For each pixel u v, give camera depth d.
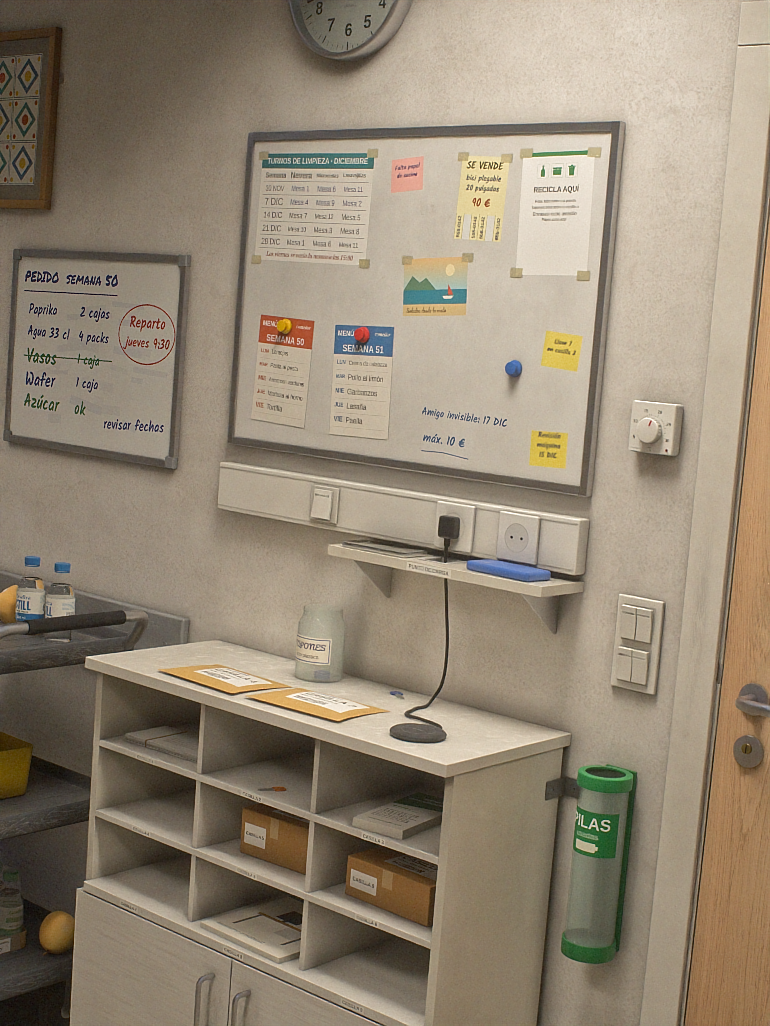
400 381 2.936
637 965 2.655
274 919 2.924
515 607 2.796
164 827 2.998
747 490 2.495
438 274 2.868
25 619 3.355
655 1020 2.621
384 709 2.793
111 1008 3.027
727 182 2.486
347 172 3.003
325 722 2.667
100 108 3.487
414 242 2.903
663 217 2.576
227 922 2.890
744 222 2.469
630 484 2.635
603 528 2.672
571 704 2.726
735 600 2.515
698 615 2.546
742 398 2.483
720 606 2.520
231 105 3.219
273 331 3.143
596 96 2.652
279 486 3.120
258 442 3.175
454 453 2.859
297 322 3.100
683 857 2.577
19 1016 3.472
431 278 2.879
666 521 2.592
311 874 2.706
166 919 2.915
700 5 2.518
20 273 3.676
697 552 2.543
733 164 2.478
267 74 3.150
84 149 3.527
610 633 2.670
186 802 3.166
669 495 2.587
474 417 2.827
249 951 2.791
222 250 3.249
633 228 2.614
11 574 3.721
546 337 2.720
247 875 2.798
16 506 3.731
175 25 3.320
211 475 3.292
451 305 2.851
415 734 2.589
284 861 2.825
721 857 2.545
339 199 3.019
